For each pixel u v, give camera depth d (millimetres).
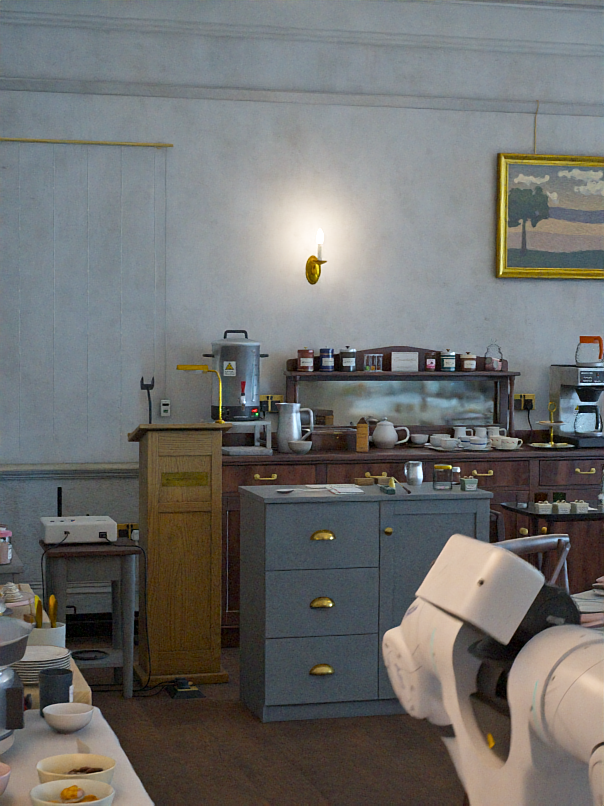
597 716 1185
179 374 7999
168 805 5119
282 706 6216
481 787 1408
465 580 1339
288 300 8125
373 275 8236
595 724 1185
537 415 8515
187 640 6852
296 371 8048
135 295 7921
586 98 8492
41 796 2559
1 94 7701
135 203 7897
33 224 7773
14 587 4308
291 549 6159
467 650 1395
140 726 6117
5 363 7773
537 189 8420
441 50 8267
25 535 7842
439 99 8247
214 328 8033
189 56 7928
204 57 7948
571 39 8407
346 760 5662
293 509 6152
